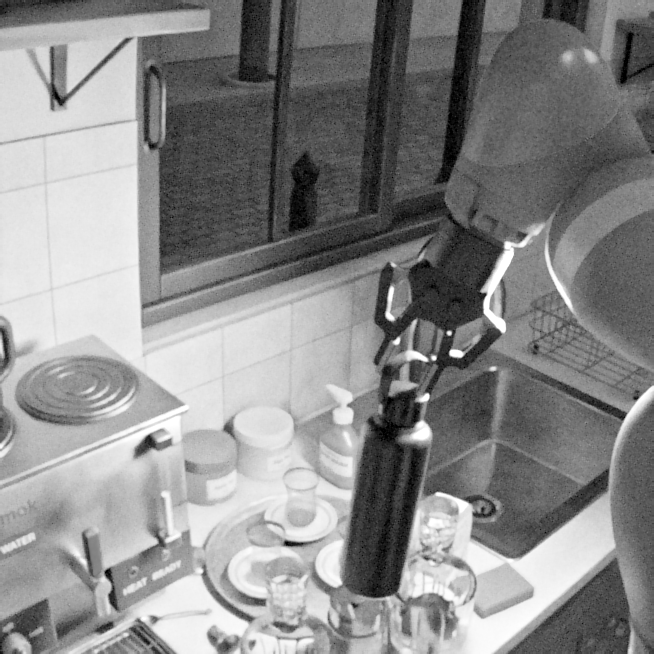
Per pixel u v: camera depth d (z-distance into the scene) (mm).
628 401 1934
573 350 2110
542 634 1465
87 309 1218
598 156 872
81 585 1066
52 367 1040
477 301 913
